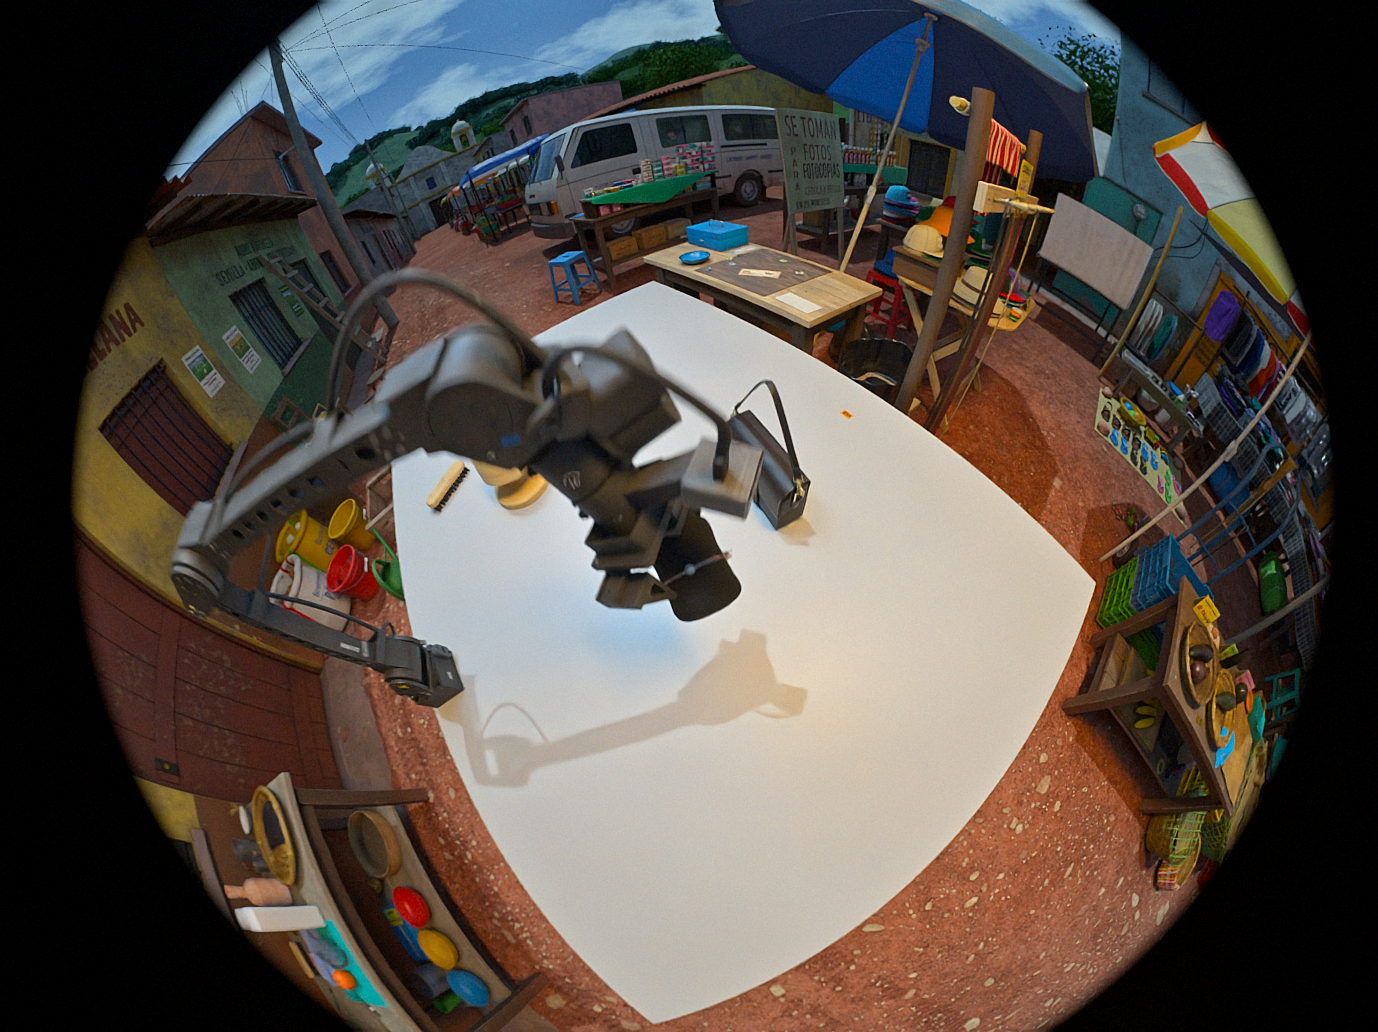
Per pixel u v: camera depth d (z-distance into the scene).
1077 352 2.116
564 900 0.328
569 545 0.708
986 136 0.271
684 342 1.070
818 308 0.990
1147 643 0.710
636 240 3.026
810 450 0.778
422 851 0.756
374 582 1.463
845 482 0.722
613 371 0.192
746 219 4.236
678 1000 0.200
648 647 0.581
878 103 1.148
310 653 1.167
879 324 2.307
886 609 0.568
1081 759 0.692
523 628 0.616
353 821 0.615
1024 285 2.938
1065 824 0.556
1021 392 1.826
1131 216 1.185
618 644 0.588
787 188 1.787
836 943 0.552
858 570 0.615
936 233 1.067
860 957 0.489
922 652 0.516
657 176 2.401
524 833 0.400
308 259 2.407
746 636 0.576
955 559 0.597
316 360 2.426
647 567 0.257
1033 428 1.646
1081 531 1.242
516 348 0.197
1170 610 0.523
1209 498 1.039
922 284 1.252
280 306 1.754
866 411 0.830
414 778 0.957
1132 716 0.559
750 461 0.212
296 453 0.147
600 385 0.194
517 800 0.435
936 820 0.352
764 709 0.506
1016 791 0.733
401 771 0.965
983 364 2.002
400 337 3.727
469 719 0.517
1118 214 1.336
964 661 0.491
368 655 0.363
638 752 0.484
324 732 0.976
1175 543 0.655
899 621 0.553
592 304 2.917
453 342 0.169
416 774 0.971
